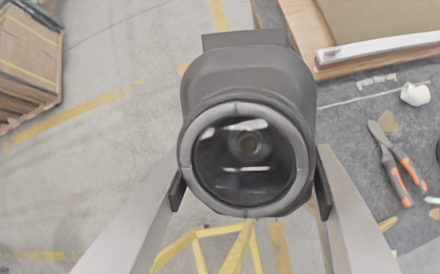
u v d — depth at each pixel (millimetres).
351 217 57
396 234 398
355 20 420
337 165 78
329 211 65
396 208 406
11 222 1644
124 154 1475
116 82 1554
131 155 1465
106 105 1546
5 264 1631
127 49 1573
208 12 1493
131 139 1478
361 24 417
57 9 1651
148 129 1463
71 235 1490
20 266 1579
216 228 1113
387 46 388
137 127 1479
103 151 1508
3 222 1672
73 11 1769
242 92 59
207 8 1499
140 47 1554
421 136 410
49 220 1545
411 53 414
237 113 60
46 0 1646
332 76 448
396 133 424
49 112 1657
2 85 1171
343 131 447
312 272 1186
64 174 1555
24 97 1376
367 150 433
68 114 1608
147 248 56
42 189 1589
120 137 1495
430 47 396
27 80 1307
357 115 445
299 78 61
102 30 1650
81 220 1485
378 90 441
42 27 1482
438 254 1018
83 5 1751
